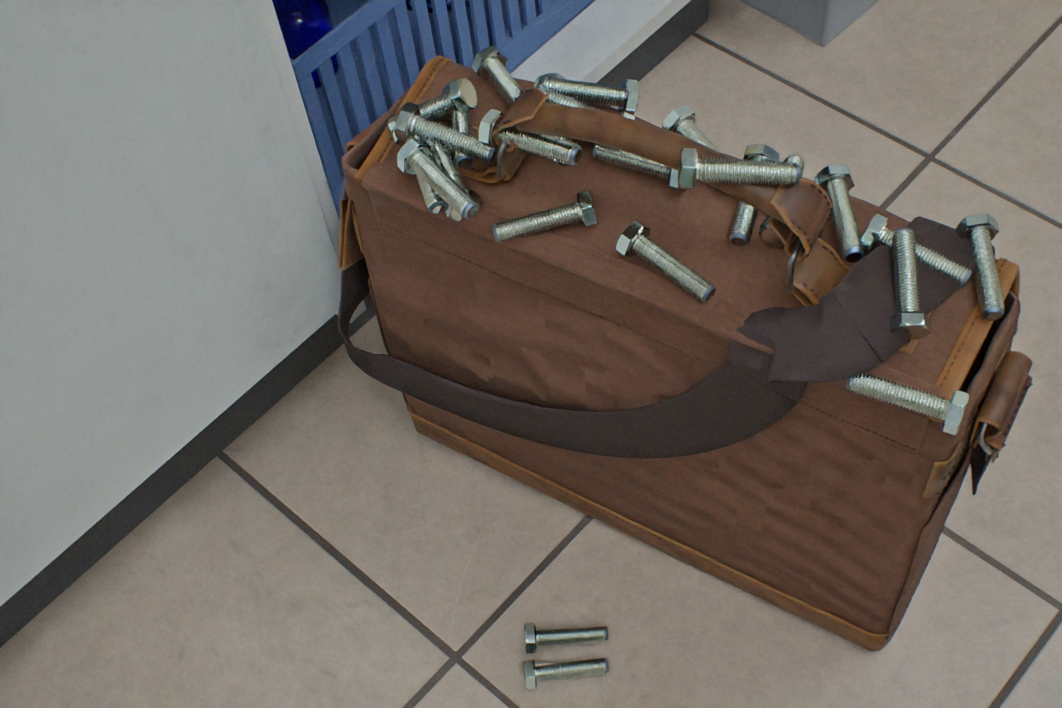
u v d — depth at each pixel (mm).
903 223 725
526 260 762
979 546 955
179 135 754
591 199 733
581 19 1129
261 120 798
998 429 693
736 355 707
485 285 809
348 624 962
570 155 705
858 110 1203
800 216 650
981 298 690
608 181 761
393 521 1006
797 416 736
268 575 989
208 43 733
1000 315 686
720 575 941
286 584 984
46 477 821
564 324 792
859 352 669
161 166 756
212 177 792
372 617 963
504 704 919
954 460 708
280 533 1009
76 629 978
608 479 912
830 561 834
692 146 662
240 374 916
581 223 749
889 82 1220
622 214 748
